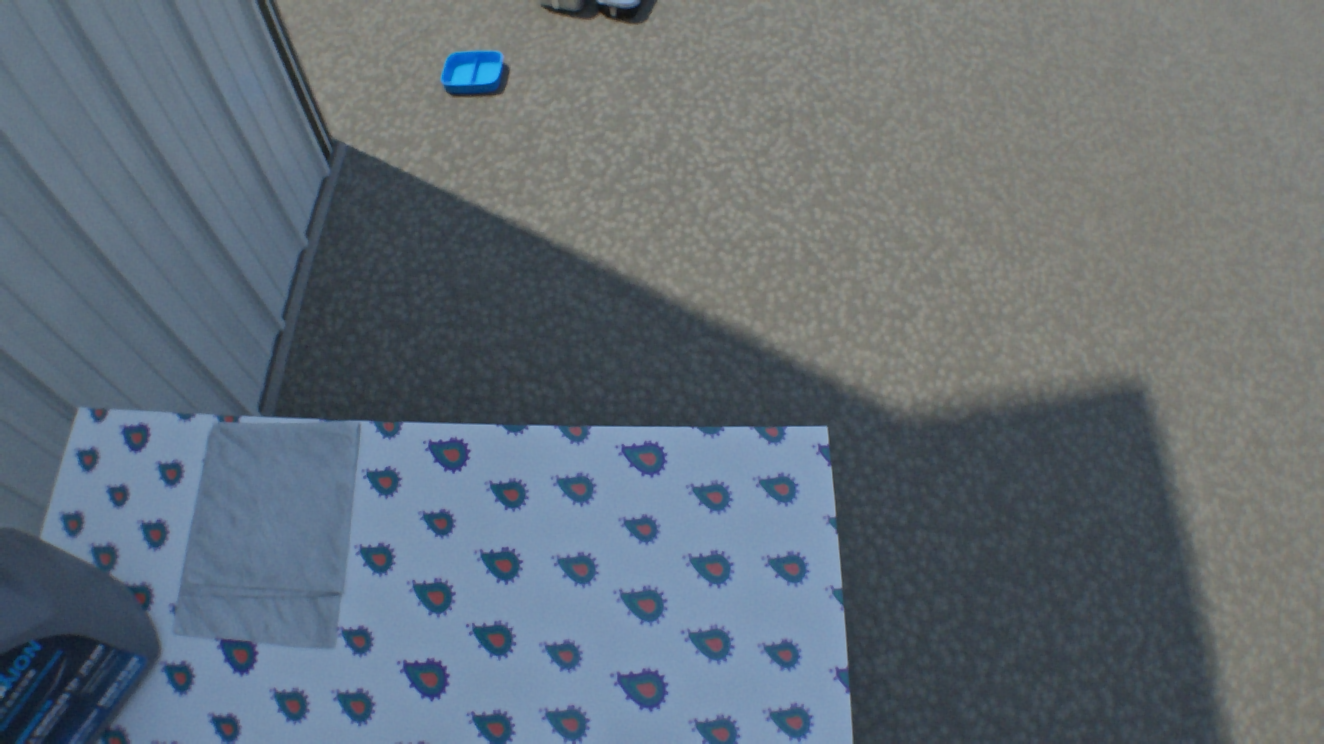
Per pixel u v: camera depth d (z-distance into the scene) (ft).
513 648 1.931
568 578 2.030
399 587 2.003
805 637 1.950
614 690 1.882
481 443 2.225
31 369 2.625
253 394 4.861
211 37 4.083
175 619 1.908
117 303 3.329
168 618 1.914
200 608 1.930
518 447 2.221
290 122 5.314
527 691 1.875
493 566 2.042
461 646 1.929
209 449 2.178
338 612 1.954
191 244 4.041
